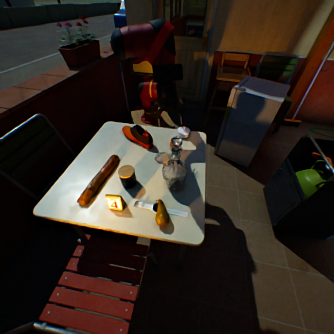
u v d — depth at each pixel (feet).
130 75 8.847
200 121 8.861
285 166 4.342
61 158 5.058
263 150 7.300
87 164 3.130
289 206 3.902
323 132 8.449
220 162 6.688
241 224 4.871
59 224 4.717
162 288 3.752
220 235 4.628
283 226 4.312
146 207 2.514
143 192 2.721
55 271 3.922
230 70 7.735
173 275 3.932
